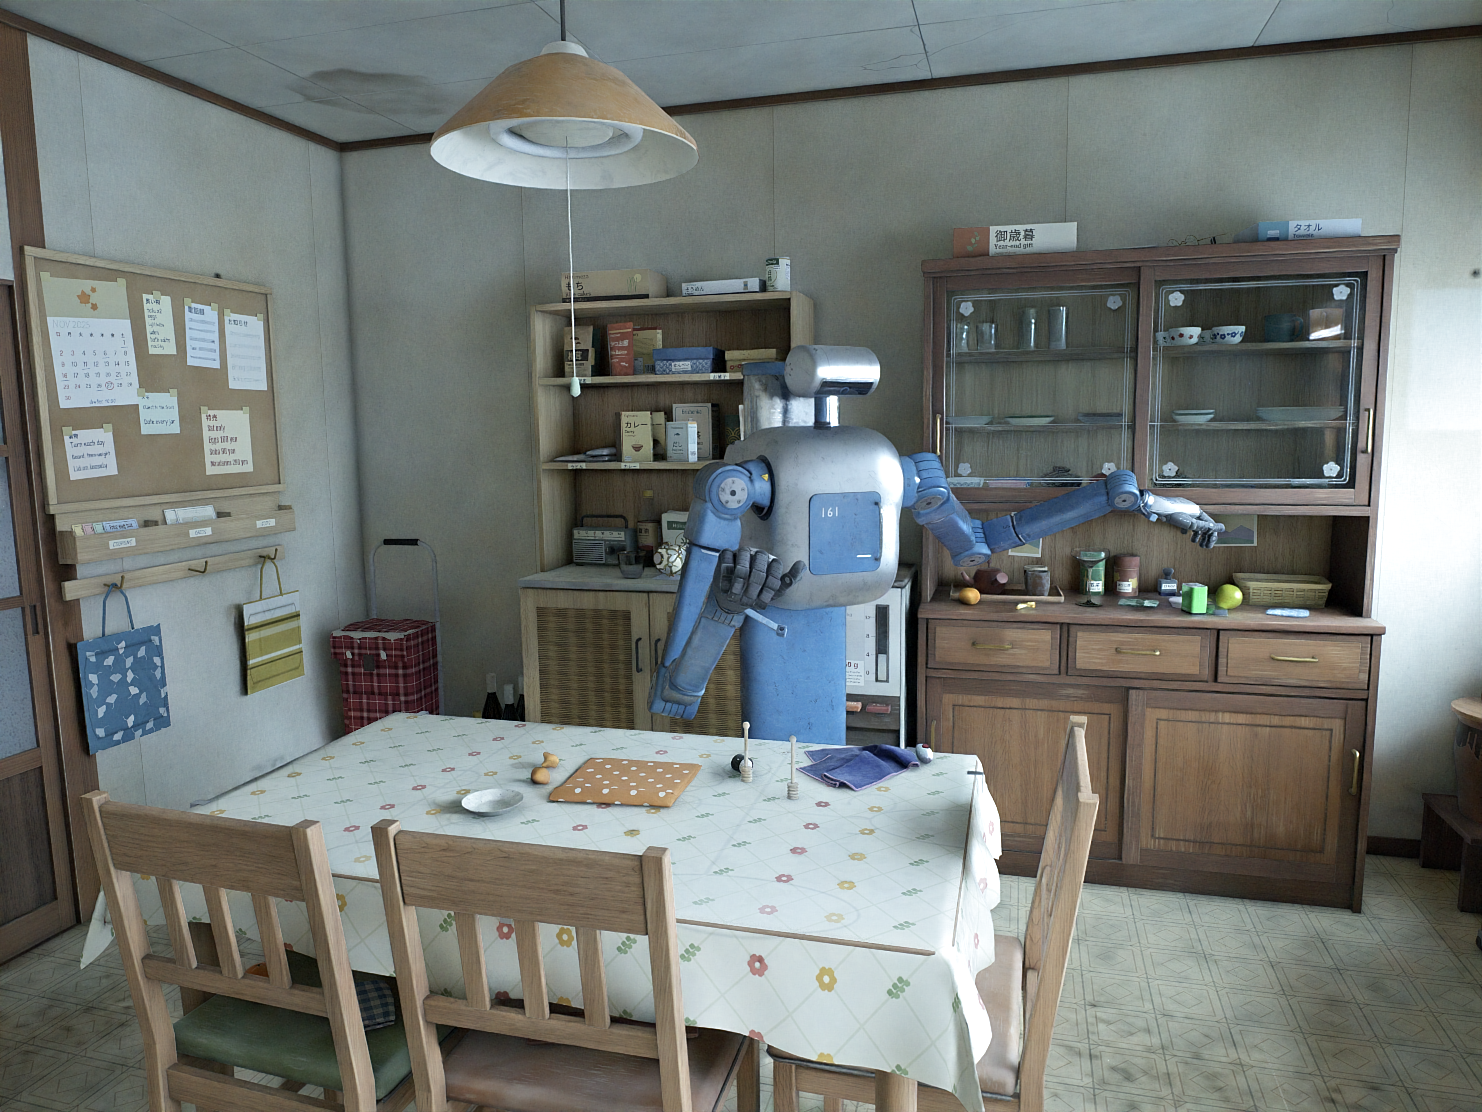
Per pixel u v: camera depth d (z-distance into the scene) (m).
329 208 3.650
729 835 1.564
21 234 2.517
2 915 2.534
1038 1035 1.378
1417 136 2.764
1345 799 2.653
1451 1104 1.920
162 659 2.902
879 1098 1.312
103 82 2.733
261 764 3.379
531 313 3.274
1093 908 2.737
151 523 2.883
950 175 3.119
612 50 2.814
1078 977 2.399
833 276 3.259
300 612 3.552
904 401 3.248
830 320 3.280
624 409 3.507
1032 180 3.055
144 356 2.874
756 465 2.213
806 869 1.441
